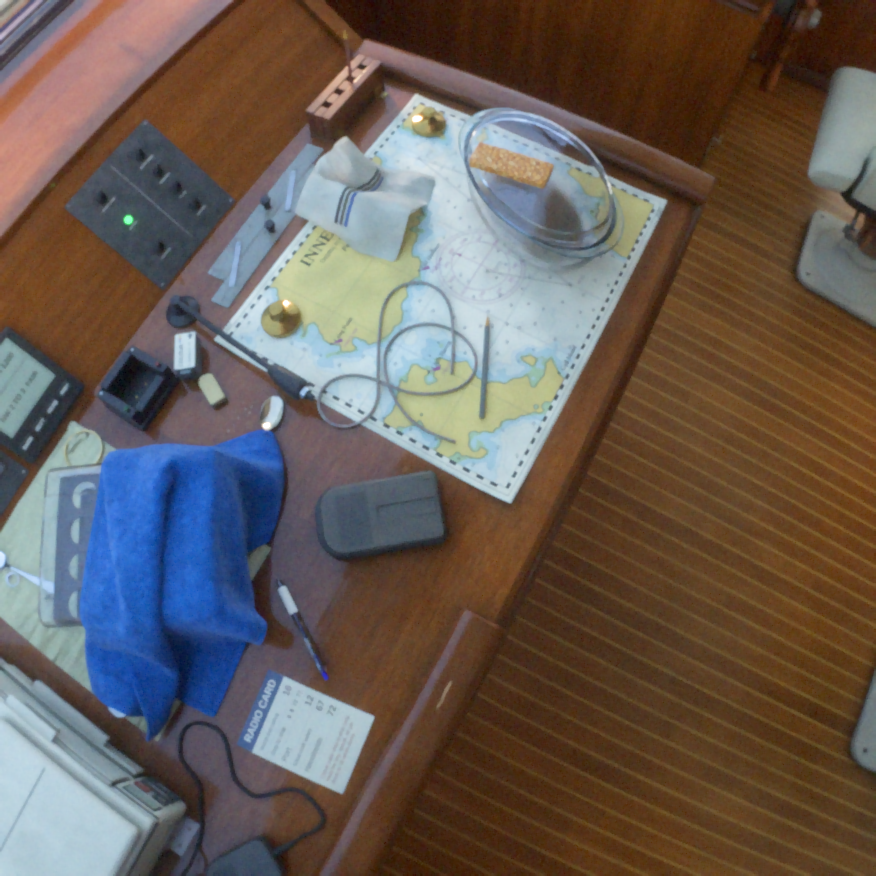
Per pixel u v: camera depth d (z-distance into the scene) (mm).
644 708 1612
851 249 1957
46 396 880
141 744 765
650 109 1761
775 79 1738
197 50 986
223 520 755
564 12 1615
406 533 837
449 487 886
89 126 897
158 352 955
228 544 759
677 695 1622
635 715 1606
